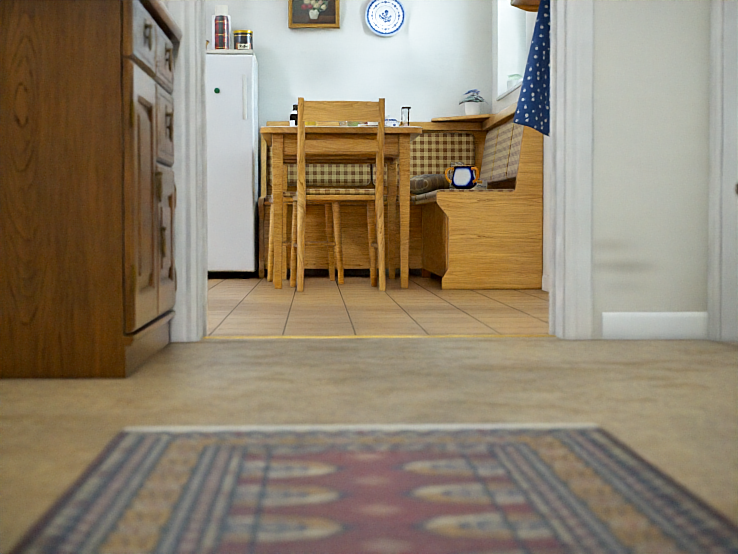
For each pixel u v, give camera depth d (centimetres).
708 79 340.2
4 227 253.9
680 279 342.0
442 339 341.0
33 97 253.1
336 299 519.4
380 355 300.1
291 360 289.4
